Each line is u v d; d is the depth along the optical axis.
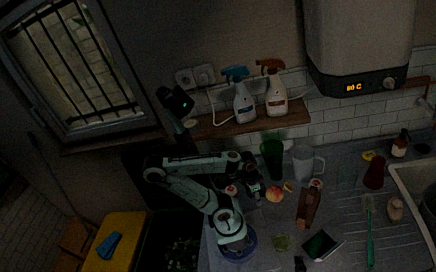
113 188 1.615
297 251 0.876
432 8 0.704
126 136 1.317
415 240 0.754
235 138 1.203
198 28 0.868
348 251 0.815
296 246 0.892
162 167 0.599
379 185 0.978
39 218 1.736
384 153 1.106
